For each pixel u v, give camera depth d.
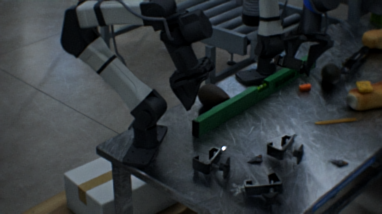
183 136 1.837
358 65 2.239
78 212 2.337
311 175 1.674
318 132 1.857
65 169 3.094
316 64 2.243
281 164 1.718
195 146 1.792
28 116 3.525
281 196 1.598
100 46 1.691
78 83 3.866
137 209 2.298
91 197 2.213
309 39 1.798
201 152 1.767
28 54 4.222
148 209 2.337
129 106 1.705
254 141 1.815
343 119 1.913
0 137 3.336
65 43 1.673
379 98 1.958
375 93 1.956
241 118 1.924
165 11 1.542
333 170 1.693
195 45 4.350
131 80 1.696
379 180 3.026
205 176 1.671
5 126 3.432
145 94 1.701
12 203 2.859
